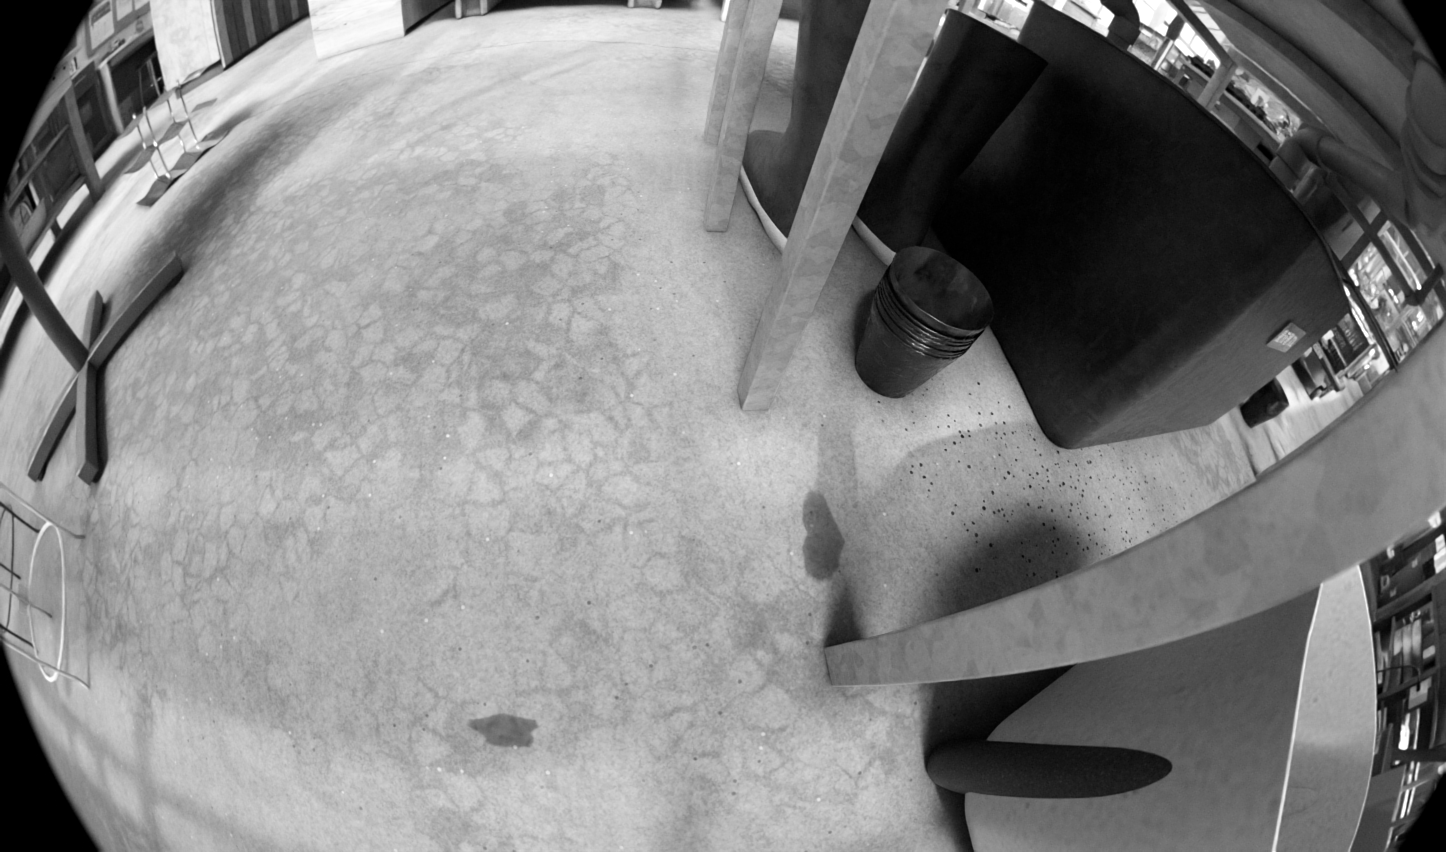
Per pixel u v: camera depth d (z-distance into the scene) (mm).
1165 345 336
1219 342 307
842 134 210
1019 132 463
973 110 401
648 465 390
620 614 325
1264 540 65
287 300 385
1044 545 429
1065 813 153
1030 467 477
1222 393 469
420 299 425
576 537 347
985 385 525
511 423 382
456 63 771
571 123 655
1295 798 99
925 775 297
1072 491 474
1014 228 511
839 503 408
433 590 298
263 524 271
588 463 380
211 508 254
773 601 354
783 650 335
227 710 176
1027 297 510
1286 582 57
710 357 459
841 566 379
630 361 439
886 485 427
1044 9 351
